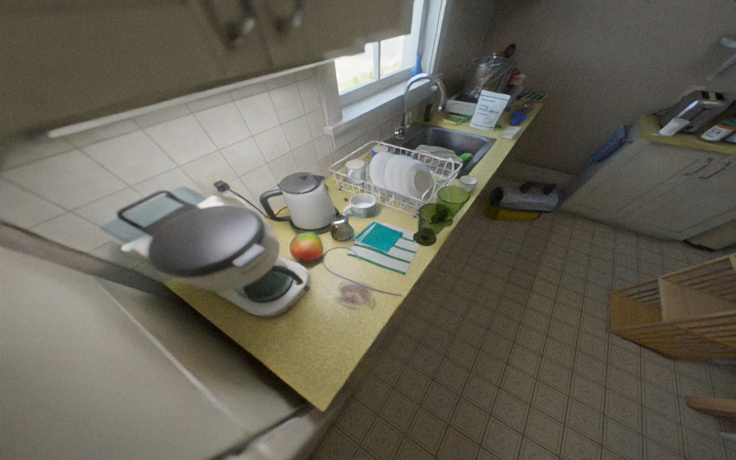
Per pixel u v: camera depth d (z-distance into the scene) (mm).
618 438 1039
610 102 1593
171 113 482
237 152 640
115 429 201
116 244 528
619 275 1614
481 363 1250
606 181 1656
